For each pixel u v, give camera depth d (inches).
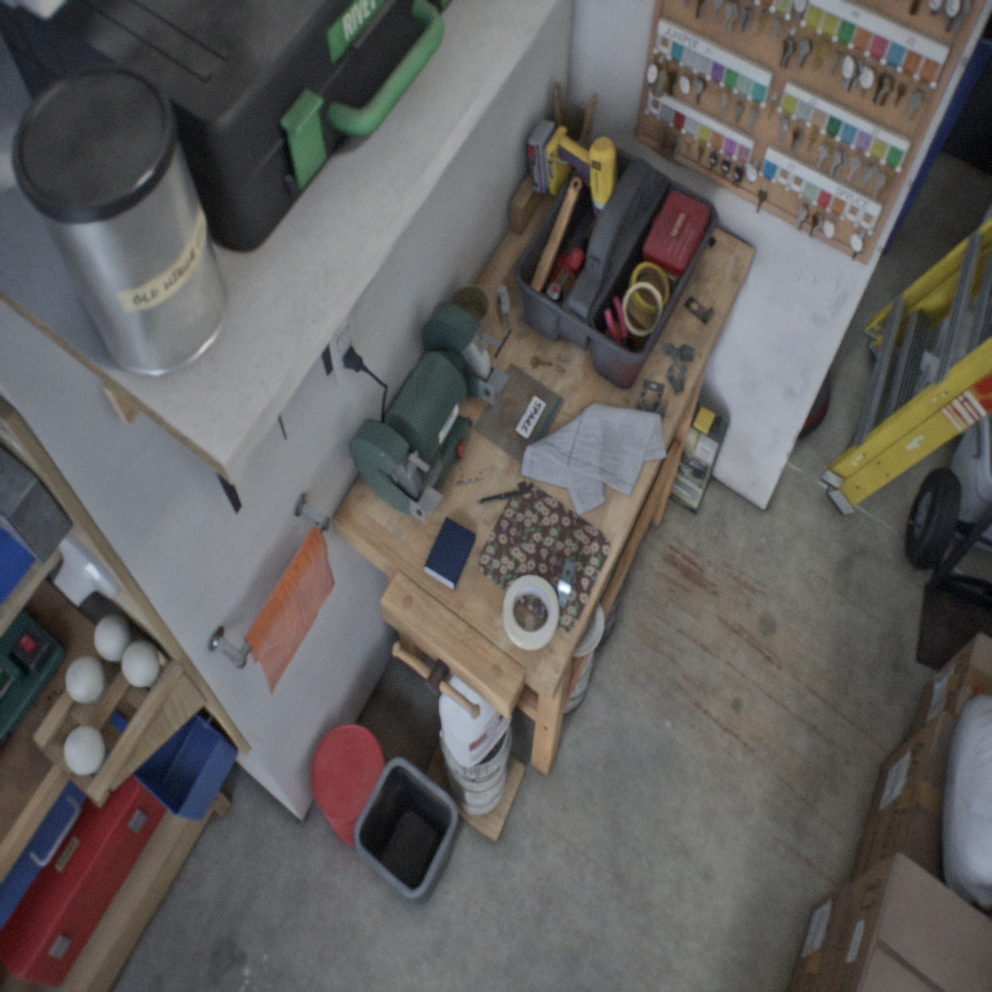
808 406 91.22
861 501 107.78
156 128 21.47
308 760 87.29
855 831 92.08
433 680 66.46
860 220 73.23
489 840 92.10
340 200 27.77
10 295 26.36
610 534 69.71
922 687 98.26
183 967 87.49
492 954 87.68
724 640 100.73
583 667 86.39
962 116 126.12
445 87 29.80
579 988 86.36
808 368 87.89
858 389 114.41
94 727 56.17
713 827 92.39
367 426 64.26
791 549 105.27
